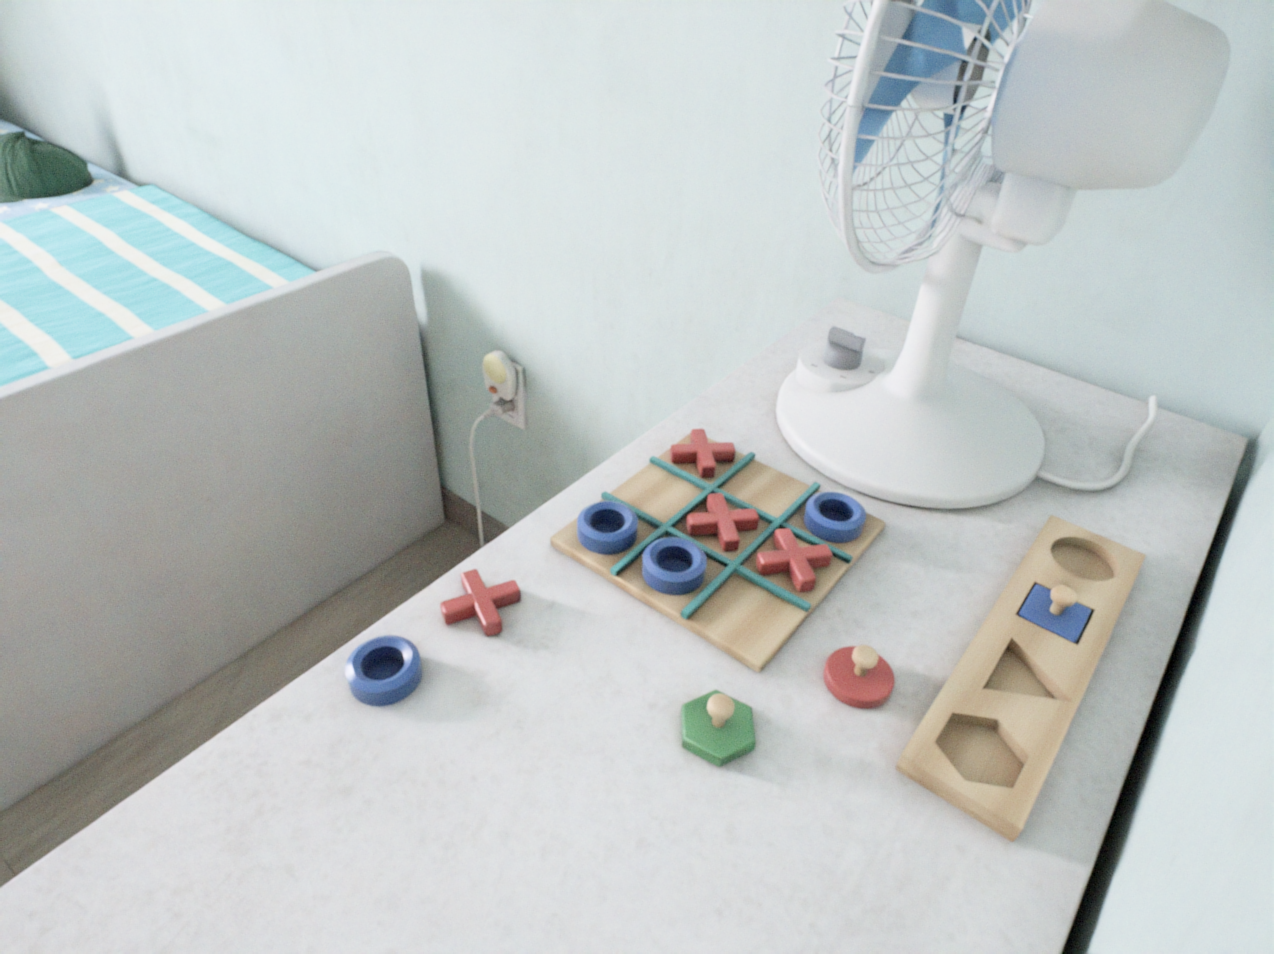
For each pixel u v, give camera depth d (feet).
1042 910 1.243
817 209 2.921
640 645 1.612
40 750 3.964
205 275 4.742
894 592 1.750
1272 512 1.572
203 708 4.439
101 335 4.175
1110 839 1.480
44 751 3.983
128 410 3.620
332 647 4.792
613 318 3.814
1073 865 1.300
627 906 1.225
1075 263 2.478
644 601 1.691
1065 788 1.404
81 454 3.539
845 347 2.218
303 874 1.243
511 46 3.441
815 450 2.055
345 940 1.173
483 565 1.766
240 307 3.848
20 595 3.582
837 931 1.208
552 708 1.491
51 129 6.945
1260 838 0.776
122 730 4.286
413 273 4.642
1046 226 1.722
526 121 3.583
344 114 4.358
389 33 3.859
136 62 5.497
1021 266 2.579
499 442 4.899
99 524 3.730
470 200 4.052
